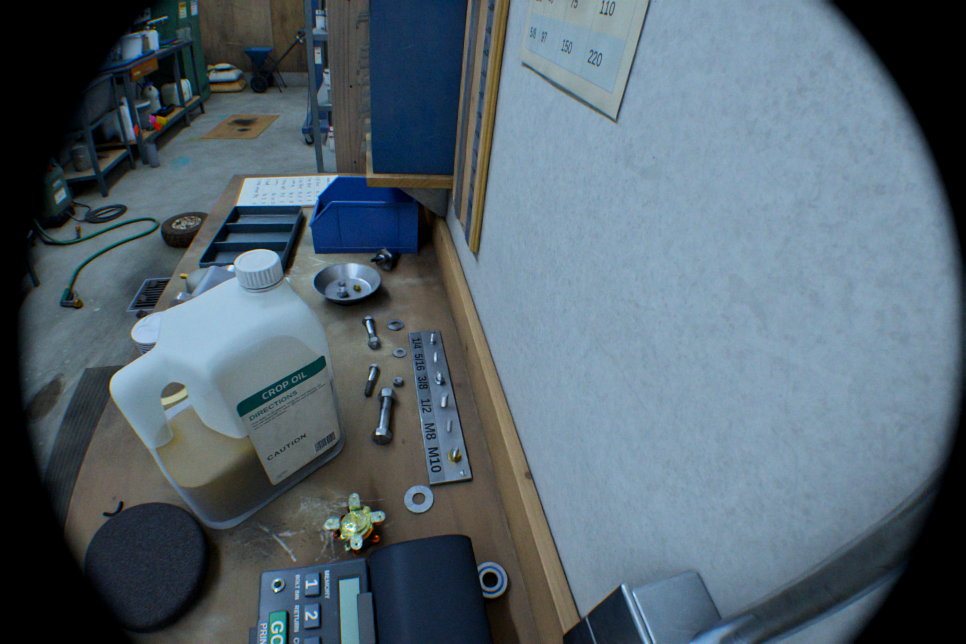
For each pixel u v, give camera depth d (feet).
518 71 1.399
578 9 0.947
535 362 1.432
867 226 0.403
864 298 0.414
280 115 15.521
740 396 0.601
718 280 0.630
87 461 1.557
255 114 15.359
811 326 0.482
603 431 1.009
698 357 0.684
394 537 1.568
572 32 0.988
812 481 0.485
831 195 0.441
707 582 0.672
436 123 2.390
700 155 0.641
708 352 0.661
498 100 1.641
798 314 0.499
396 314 2.580
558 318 1.224
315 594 1.162
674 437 0.755
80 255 7.317
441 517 1.654
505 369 1.793
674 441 0.755
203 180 10.370
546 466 1.394
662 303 0.767
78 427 4.600
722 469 0.640
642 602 0.641
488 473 1.832
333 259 2.956
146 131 11.162
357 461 1.793
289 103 17.051
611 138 0.887
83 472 1.515
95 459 1.574
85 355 5.503
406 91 2.233
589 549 1.113
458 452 1.818
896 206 0.367
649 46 0.727
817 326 0.474
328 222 2.848
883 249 0.388
